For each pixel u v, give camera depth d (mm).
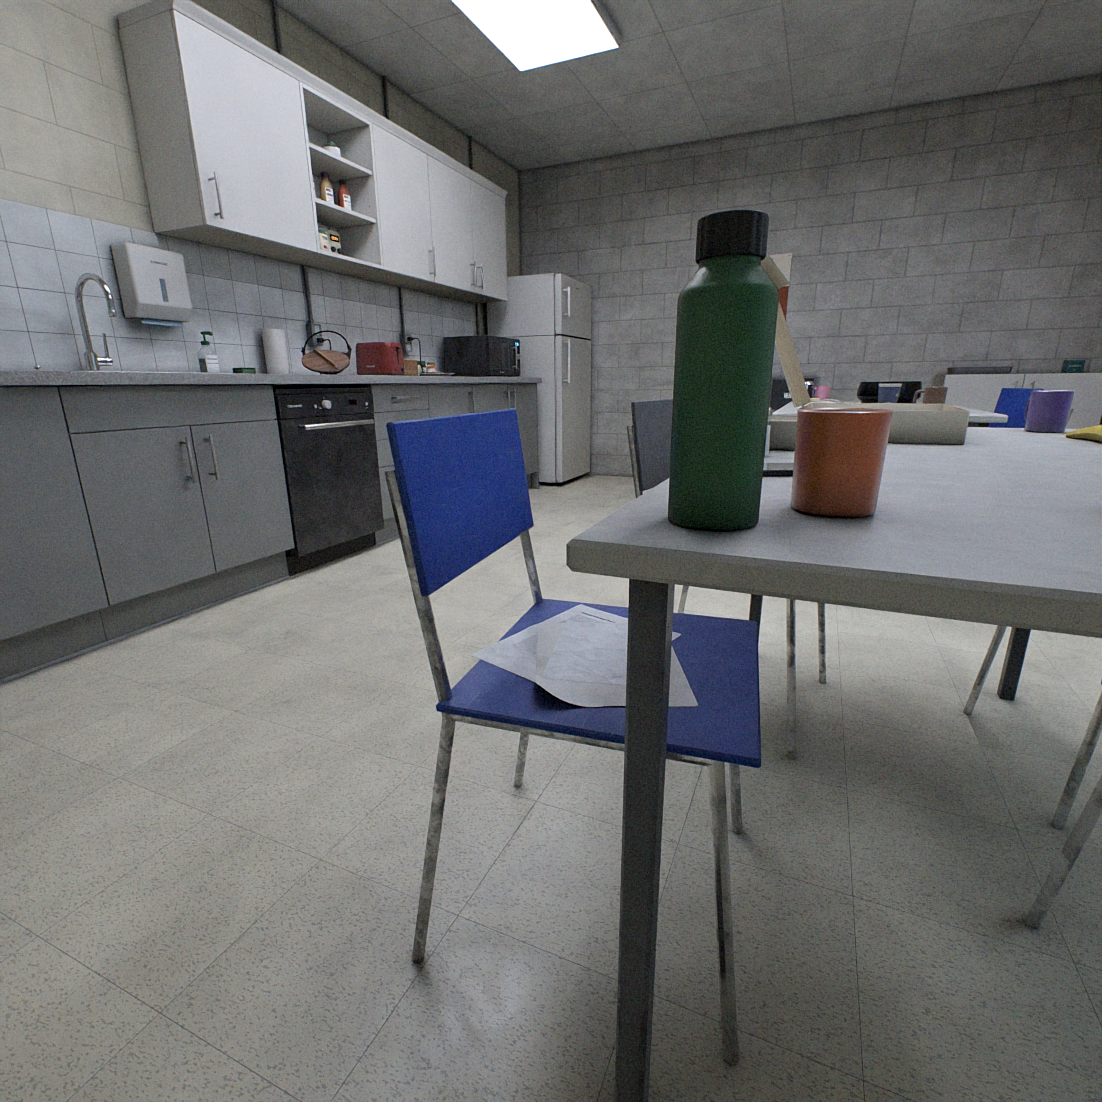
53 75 2151
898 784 1297
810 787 1290
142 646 2019
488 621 2207
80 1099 736
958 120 3991
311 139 3170
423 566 737
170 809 1239
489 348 4207
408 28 3140
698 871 1071
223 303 2839
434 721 1555
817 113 4176
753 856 1104
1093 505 586
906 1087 741
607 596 2456
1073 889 1026
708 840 1143
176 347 2656
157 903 1014
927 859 1093
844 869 1073
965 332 4271
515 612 2292
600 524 525
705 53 3402
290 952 924
